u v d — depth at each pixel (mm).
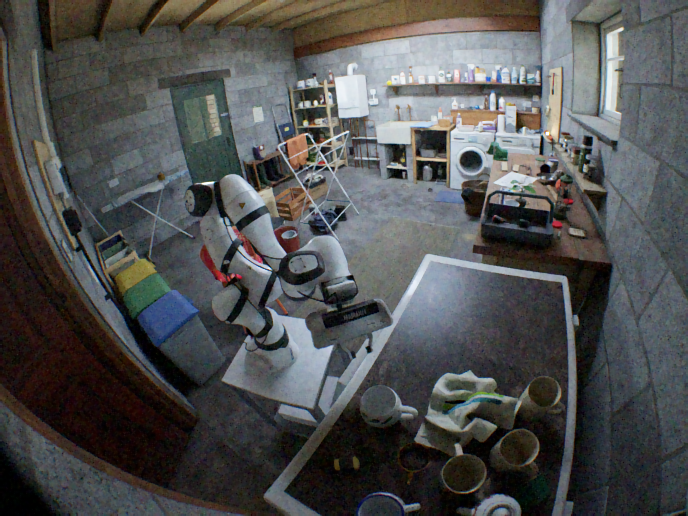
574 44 1404
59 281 466
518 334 640
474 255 2301
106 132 2048
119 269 1508
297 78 4925
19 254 310
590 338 778
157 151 2734
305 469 351
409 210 3258
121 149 2267
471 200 2857
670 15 320
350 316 516
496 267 936
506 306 749
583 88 1501
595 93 1465
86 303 576
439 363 604
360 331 558
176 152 2997
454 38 3379
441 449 374
